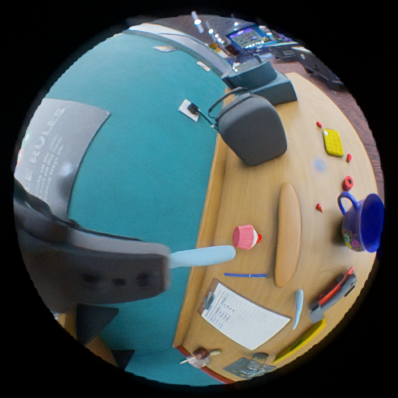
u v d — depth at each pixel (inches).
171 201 11.35
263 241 9.58
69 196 4.34
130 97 6.78
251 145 9.19
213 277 12.57
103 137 6.12
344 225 2.39
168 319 9.70
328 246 3.94
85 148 4.98
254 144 8.99
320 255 4.35
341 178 3.60
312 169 6.66
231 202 14.23
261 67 4.96
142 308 7.68
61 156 3.18
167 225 11.02
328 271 2.88
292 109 8.06
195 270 12.52
